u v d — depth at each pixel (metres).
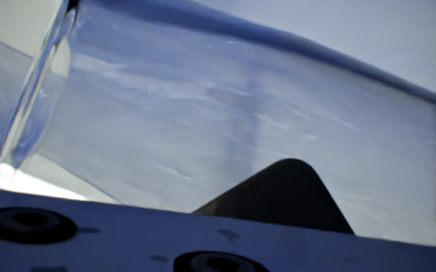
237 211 0.165
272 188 0.166
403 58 0.444
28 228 0.086
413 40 0.423
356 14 0.404
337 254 0.091
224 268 0.083
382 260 0.091
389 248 0.094
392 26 0.412
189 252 0.086
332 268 0.088
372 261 0.090
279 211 0.166
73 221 0.090
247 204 0.166
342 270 0.087
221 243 0.089
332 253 0.091
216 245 0.089
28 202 0.092
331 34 0.428
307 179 0.167
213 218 0.095
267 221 0.166
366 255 0.091
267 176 0.167
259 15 0.417
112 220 0.091
